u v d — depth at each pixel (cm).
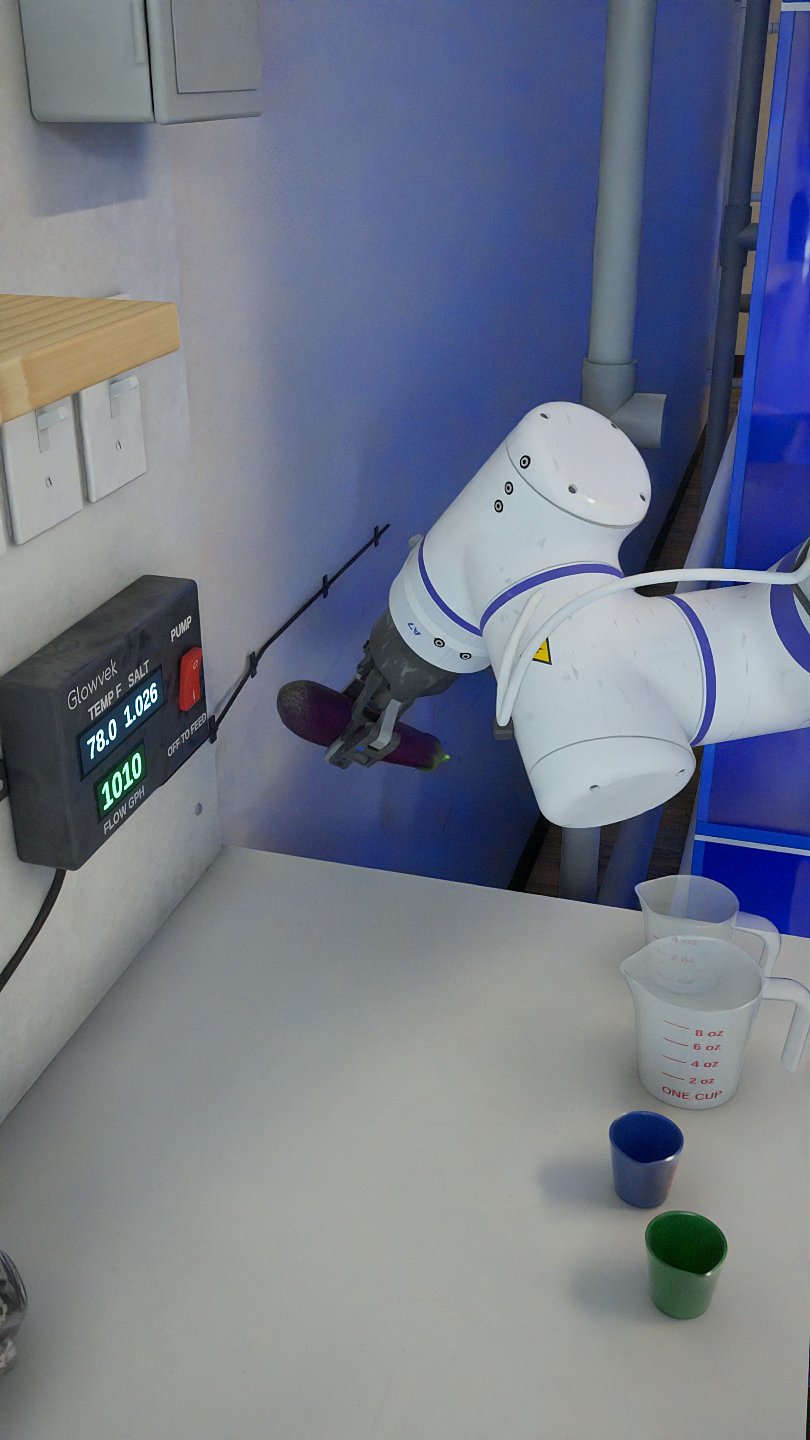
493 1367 67.6
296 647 127.5
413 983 95.8
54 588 81.4
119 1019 92.3
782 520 96.1
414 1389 66.5
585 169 238.3
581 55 222.4
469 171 165.2
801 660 80.4
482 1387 66.6
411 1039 90.3
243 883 107.5
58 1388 66.6
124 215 83.8
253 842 123.1
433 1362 67.9
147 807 97.4
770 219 88.1
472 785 211.4
